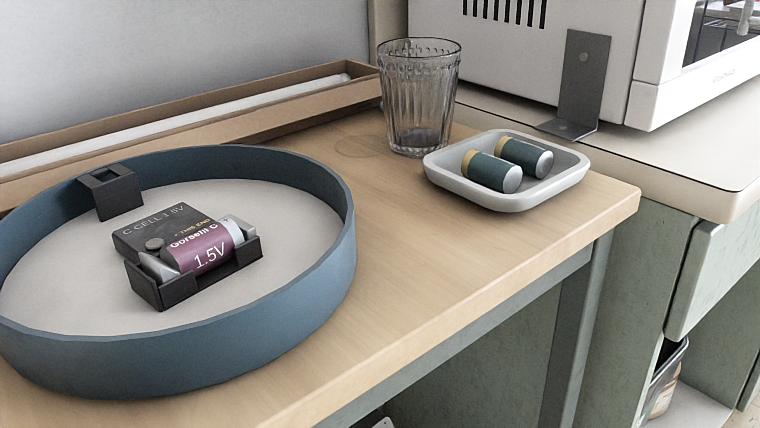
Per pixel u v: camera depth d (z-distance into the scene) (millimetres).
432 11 719
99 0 549
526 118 635
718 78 624
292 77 685
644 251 563
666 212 530
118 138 549
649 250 558
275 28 686
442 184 475
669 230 534
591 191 481
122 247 375
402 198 480
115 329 319
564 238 422
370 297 365
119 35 574
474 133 601
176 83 632
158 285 337
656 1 502
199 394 297
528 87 646
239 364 297
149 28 590
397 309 354
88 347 269
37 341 273
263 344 301
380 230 436
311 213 428
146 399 295
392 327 340
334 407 311
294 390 298
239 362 296
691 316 566
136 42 587
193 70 639
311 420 302
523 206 435
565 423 628
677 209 522
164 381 283
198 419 283
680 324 561
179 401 293
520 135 536
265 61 694
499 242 417
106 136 547
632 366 623
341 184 402
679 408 1243
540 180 495
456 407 936
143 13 581
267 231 407
